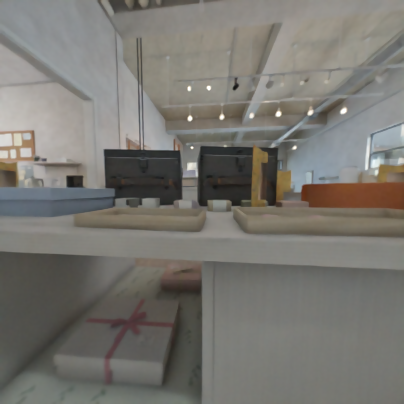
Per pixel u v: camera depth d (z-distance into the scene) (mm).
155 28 2334
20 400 313
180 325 488
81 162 2559
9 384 339
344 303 203
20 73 2334
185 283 654
